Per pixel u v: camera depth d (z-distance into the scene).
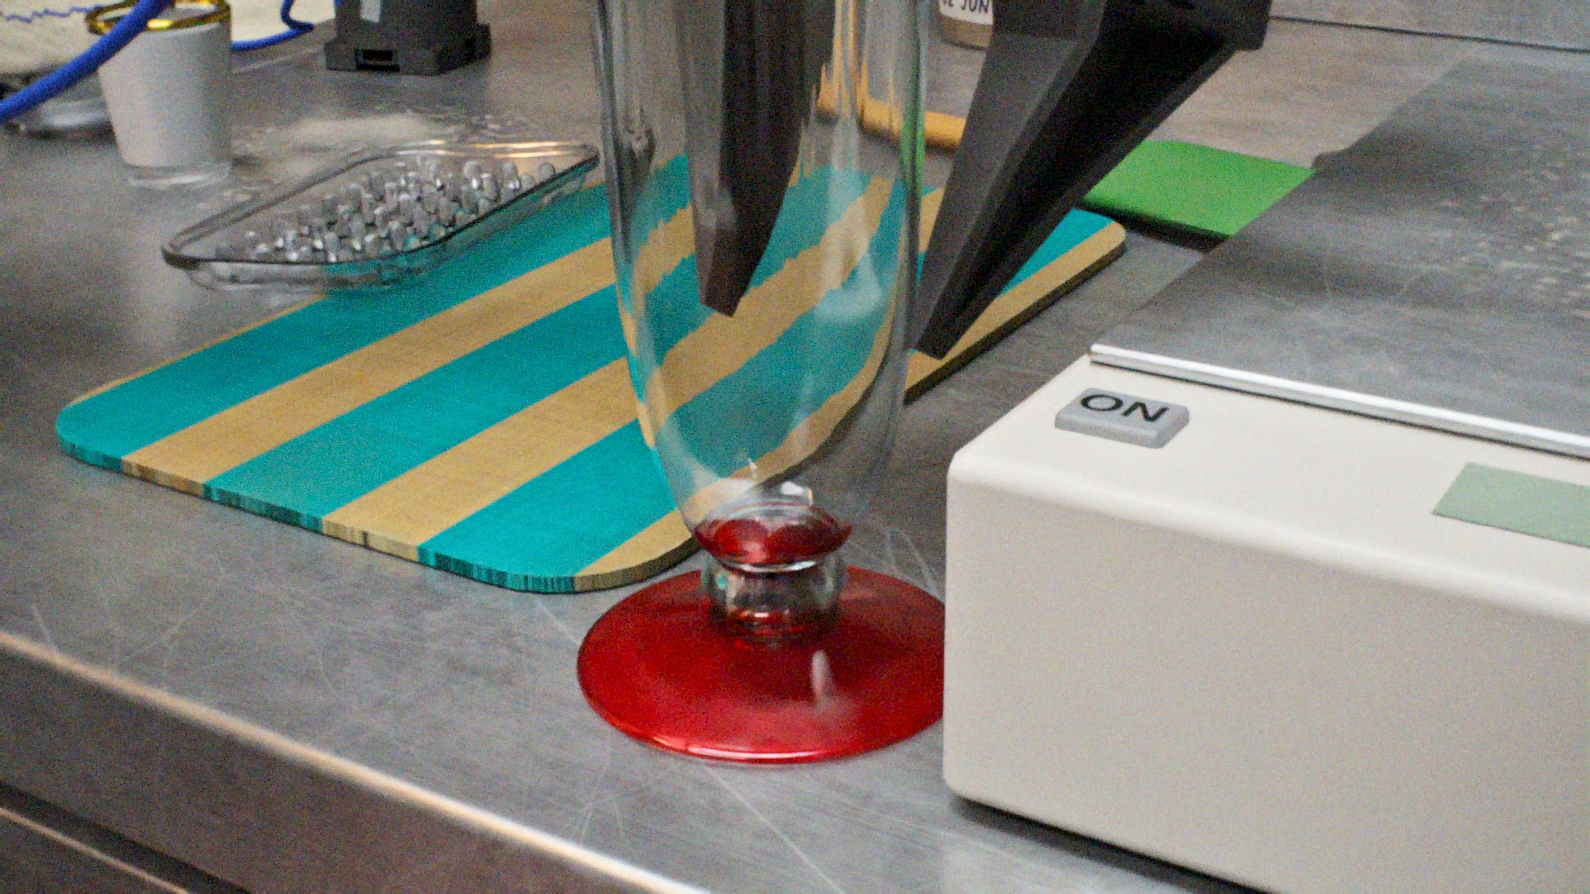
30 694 0.398
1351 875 0.296
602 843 0.329
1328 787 0.293
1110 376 0.337
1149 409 0.317
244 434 0.478
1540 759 0.273
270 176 0.700
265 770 0.364
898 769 0.348
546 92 0.806
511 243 0.611
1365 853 0.293
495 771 0.349
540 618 0.400
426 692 0.375
